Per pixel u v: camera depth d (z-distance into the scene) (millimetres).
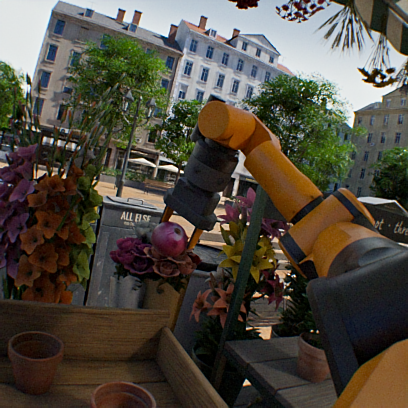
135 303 894
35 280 725
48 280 751
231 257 999
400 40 1312
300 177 506
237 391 1078
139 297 895
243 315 1115
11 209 734
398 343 91
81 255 861
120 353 757
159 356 779
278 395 660
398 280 180
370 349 167
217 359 895
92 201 832
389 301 174
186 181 624
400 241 1206
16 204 732
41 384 552
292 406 618
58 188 709
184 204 633
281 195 505
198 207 618
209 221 620
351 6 1079
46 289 749
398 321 166
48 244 734
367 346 168
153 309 795
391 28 1274
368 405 79
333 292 198
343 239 329
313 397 658
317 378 722
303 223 464
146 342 783
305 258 435
